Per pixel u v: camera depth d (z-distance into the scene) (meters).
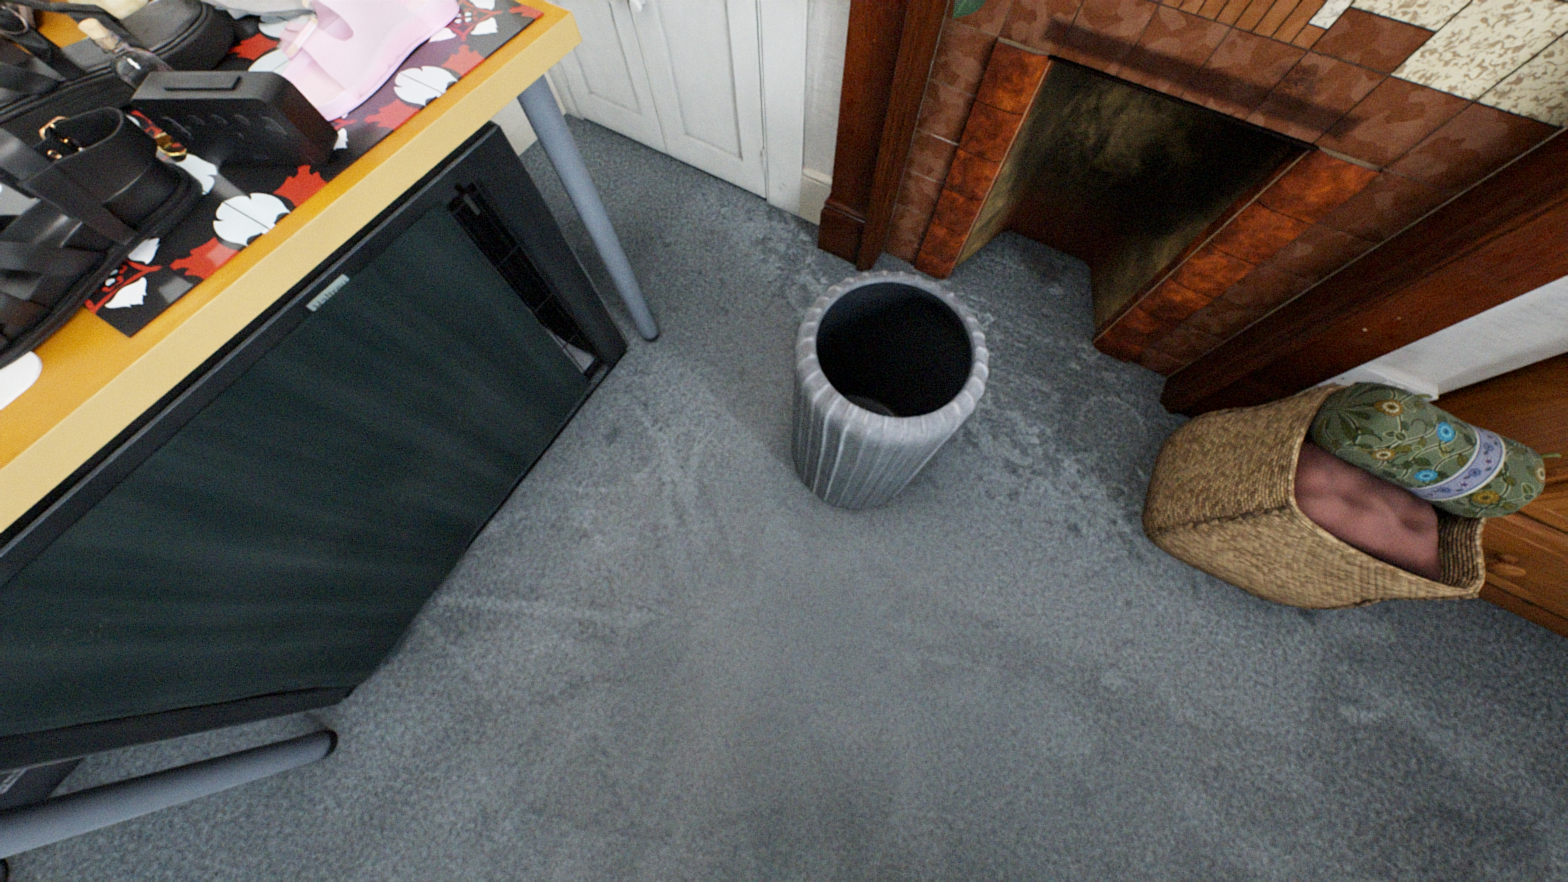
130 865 0.862
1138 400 1.237
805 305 1.333
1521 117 0.626
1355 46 0.647
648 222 1.436
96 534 0.511
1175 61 0.748
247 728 0.942
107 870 0.859
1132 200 1.201
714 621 1.026
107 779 0.909
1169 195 1.094
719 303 1.331
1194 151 1.021
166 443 0.528
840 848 0.885
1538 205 0.618
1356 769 0.942
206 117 0.458
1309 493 0.832
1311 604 0.966
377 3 0.531
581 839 0.885
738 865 0.874
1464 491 0.757
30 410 0.404
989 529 1.108
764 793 0.915
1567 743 0.964
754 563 1.072
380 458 0.759
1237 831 0.903
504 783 0.915
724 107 1.270
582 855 0.876
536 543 1.082
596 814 0.899
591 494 1.126
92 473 0.489
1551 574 0.916
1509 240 0.677
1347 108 0.698
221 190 0.494
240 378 0.559
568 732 0.947
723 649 1.006
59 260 0.417
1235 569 0.988
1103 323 1.275
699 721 0.957
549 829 0.890
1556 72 0.584
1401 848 0.896
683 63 1.221
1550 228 0.648
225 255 0.464
